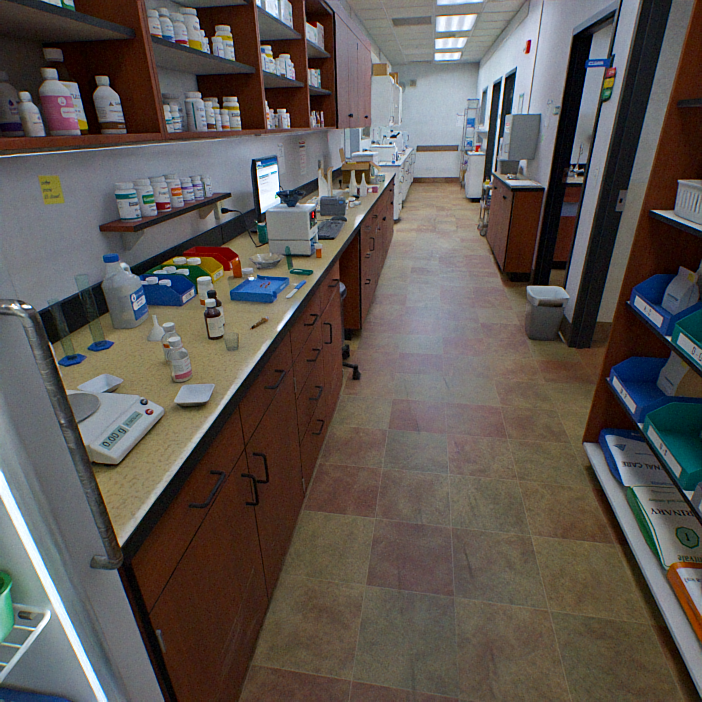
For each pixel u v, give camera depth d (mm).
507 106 6883
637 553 1545
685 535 1508
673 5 2438
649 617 1465
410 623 1464
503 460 2159
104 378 1094
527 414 2493
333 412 2549
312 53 3179
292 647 1404
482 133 8625
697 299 1578
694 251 1660
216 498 1009
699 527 1522
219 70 1879
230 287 1733
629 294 1763
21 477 487
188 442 882
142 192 1576
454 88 11195
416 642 1410
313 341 1845
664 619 1459
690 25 1387
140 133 1282
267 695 1287
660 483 1753
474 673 1327
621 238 2984
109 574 615
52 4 915
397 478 2064
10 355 449
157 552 783
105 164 1502
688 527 1527
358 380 2862
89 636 610
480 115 9948
